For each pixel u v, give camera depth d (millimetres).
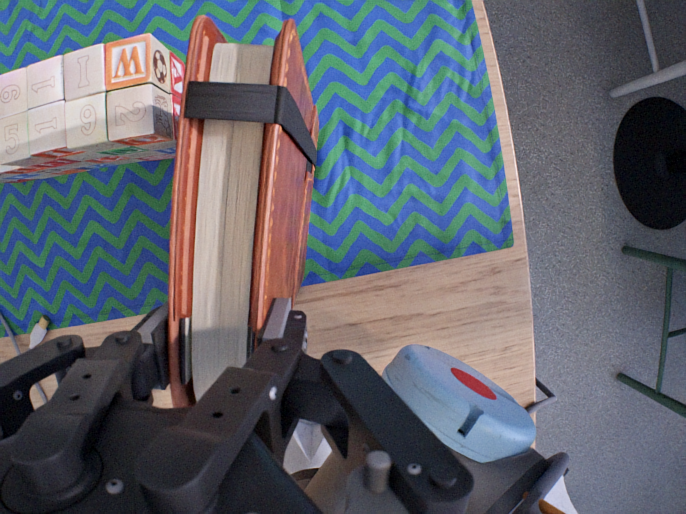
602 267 1117
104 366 90
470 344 364
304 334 137
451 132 336
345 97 330
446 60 327
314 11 319
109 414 81
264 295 129
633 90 938
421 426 82
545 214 1091
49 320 349
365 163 339
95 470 64
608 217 1095
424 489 65
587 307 1134
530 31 1014
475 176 342
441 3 319
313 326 359
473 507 150
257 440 80
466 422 175
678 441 1229
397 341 363
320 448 310
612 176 1077
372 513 68
